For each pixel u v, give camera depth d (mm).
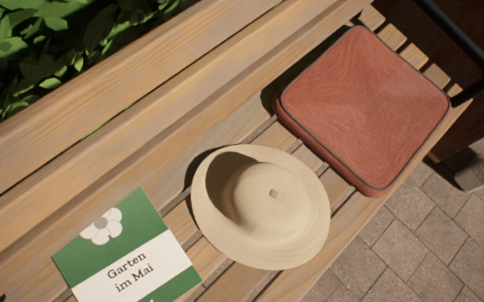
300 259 919
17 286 788
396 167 1032
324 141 1012
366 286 1418
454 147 1504
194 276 862
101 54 924
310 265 934
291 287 907
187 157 956
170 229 890
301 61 1126
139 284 833
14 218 586
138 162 745
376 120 1059
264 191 873
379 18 1250
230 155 972
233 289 877
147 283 837
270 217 857
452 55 1288
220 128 1001
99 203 736
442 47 1294
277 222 859
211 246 898
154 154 770
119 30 956
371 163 1017
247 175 880
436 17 1056
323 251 953
